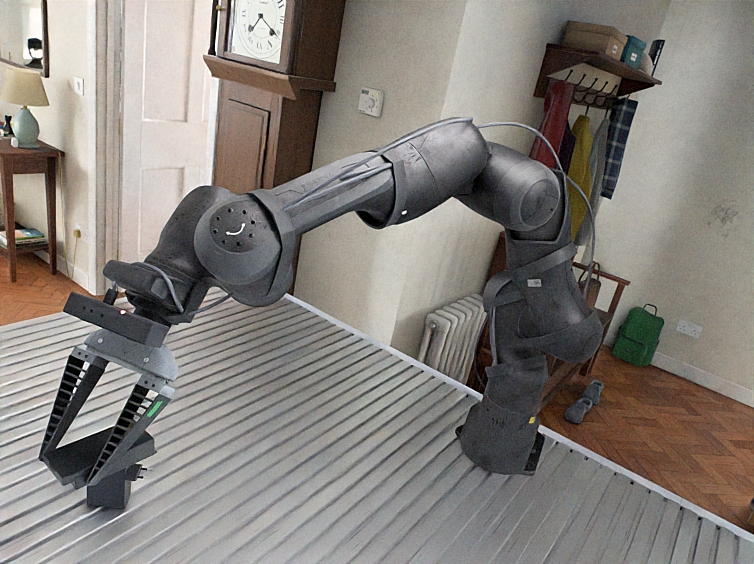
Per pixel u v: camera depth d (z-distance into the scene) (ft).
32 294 10.717
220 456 3.372
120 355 2.205
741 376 12.200
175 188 11.530
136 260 11.413
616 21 9.309
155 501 3.018
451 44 5.723
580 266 11.778
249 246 2.006
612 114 10.731
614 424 10.403
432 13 5.776
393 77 6.199
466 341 7.954
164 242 2.312
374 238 6.807
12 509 2.755
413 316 7.243
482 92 6.491
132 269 2.091
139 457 2.258
